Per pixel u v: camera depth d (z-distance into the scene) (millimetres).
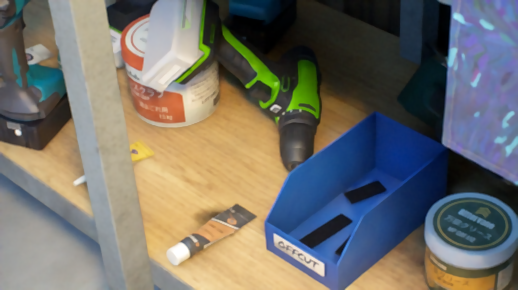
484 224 1162
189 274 1247
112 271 1266
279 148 1419
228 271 1247
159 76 1298
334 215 1307
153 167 1404
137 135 1459
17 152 1446
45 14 1724
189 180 1379
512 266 1171
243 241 1285
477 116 647
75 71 1080
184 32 1293
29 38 1670
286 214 1267
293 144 1359
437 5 1515
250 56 1380
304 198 1281
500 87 621
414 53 1546
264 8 1562
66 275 1540
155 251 1280
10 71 1382
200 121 1475
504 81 616
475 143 659
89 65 1070
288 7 1617
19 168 1419
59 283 1528
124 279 1253
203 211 1331
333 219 1295
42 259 1568
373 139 1343
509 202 1310
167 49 1280
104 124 1121
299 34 1632
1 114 1444
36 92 1415
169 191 1364
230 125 1464
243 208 1326
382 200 1193
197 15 1324
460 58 635
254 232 1296
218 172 1388
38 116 1419
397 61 1561
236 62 1374
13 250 1587
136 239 1237
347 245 1178
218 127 1462
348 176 1335
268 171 1384
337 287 1200
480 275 1145
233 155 1413
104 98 1105
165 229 1309
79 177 1396
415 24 1515
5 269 1556
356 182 1353
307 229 1291
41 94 1418
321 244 1269
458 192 1330
